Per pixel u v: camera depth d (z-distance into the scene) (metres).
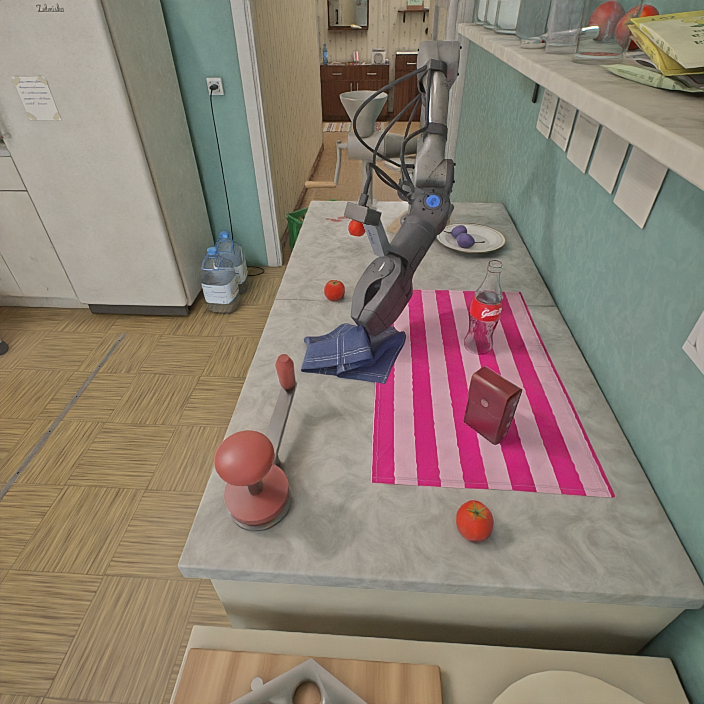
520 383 0.751
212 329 2.327
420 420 0.690
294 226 2.881
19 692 1.129
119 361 2.135
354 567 0.517
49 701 1.114
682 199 0.557
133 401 1.925
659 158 0.278
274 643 0.555
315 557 0.526
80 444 1.746
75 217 2.047
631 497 0.583
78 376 2.055
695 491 0.519
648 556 0.522
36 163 1.901
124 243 2.115
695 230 0.532
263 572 0.516
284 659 0.526
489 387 0.600
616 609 0.525
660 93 0.365
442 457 0.635
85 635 1.227
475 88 1.867
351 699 0.484
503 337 0.850
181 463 1.669
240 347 2.207
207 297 2.383
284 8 2.907
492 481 0.603
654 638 0.585
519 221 1.214
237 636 0.561
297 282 1.020
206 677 0.513
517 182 1.243
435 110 0.789
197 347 2.211
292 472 0.619
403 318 0.903
